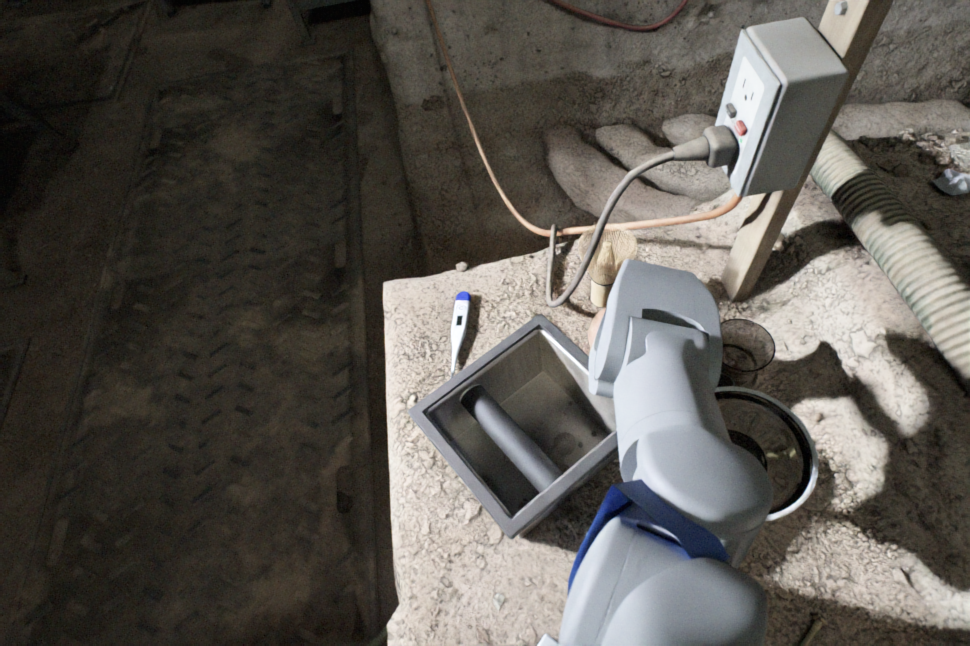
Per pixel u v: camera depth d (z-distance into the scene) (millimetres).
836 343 589
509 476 610
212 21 2844
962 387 485
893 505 527
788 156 471
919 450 499
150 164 2295
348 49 2580
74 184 2285
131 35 2845
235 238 2023
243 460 1572
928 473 492
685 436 306
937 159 646
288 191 2128
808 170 515
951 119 1323
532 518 488
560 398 651
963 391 483
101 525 1519
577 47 1310
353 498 1487
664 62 1335
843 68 409
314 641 1317
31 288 2008
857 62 423
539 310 720
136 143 2384
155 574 1436
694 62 1338
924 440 495
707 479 278
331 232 1995
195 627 1361
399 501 615
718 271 722
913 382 505
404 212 2018
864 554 532
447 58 1183
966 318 472
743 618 218
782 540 552
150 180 2238
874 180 565
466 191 1510
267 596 1381
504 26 1258
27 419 1724
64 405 1737
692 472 281
